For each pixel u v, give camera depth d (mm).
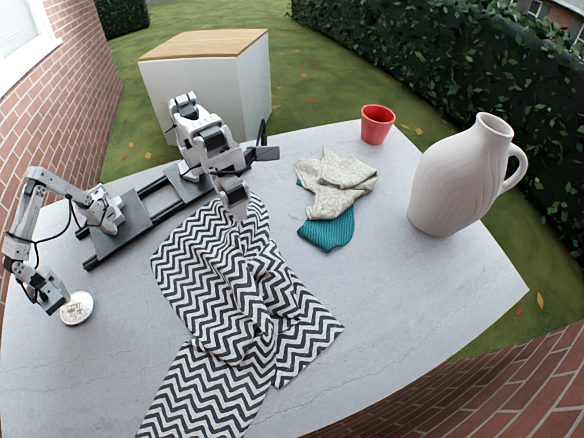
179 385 365
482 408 351
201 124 339
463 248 542
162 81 1487
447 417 410
